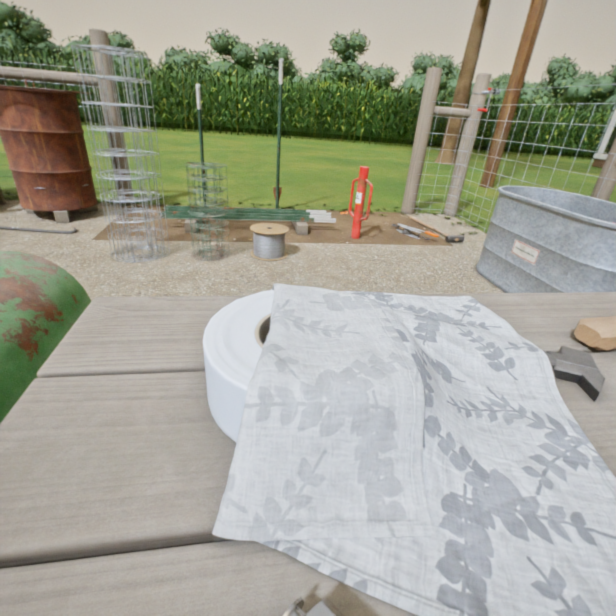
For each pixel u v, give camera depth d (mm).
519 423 281
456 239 3341
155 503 205
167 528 194
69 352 322
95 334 349
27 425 247
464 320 419
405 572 182
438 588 176
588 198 2460
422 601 171
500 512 214
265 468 196
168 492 212
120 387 286
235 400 227
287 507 193
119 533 190
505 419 284
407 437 222
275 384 212
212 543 189
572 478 239
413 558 188
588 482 237
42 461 223
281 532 188
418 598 172
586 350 393
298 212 3470
